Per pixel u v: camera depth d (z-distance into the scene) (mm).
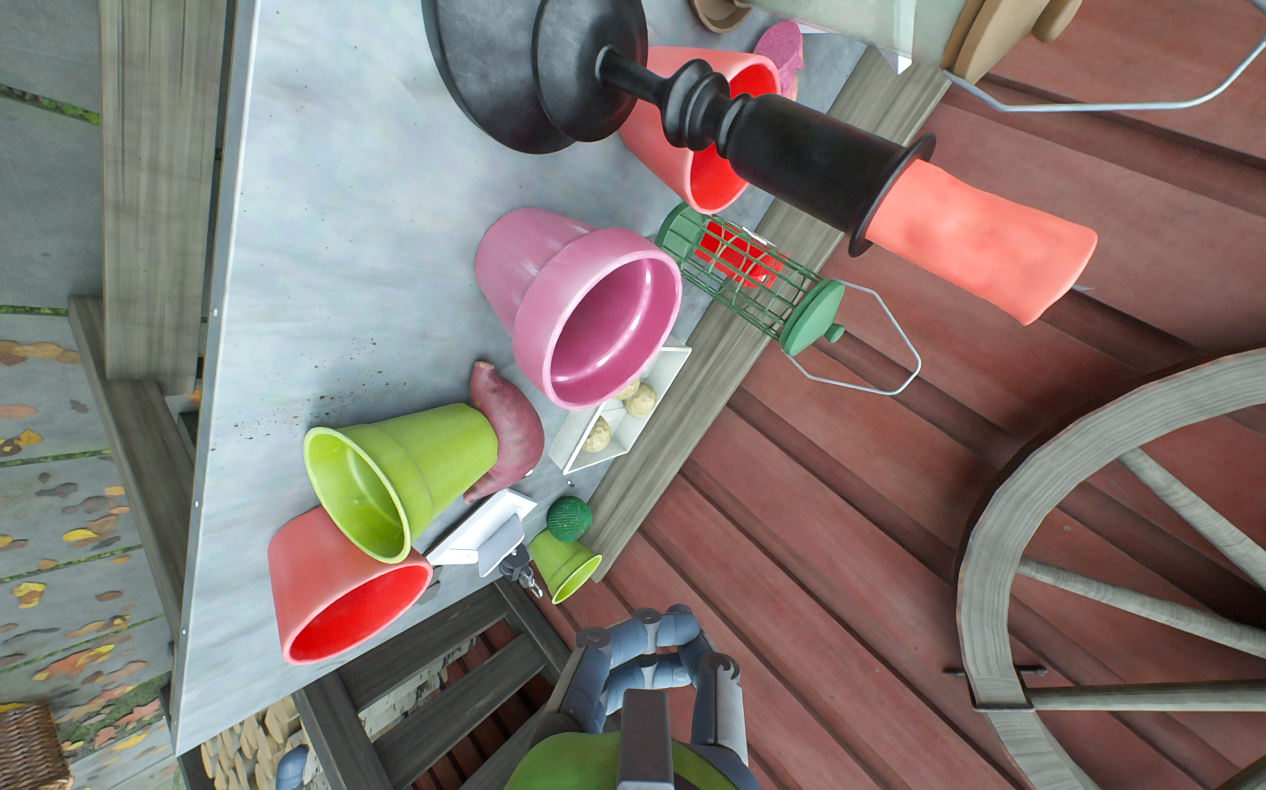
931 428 565
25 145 606
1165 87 432
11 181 616
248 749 1045
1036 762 483
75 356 775
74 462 871
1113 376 470
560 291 244
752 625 747
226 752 1131
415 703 1044
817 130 158
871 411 601
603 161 349
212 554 313
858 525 624
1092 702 460
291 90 193
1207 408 393
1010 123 511
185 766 1309
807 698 706
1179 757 481
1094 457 436
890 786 649
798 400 654
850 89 557
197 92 530
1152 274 447
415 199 261
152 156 535
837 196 158
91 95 620
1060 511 504
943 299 546
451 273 312
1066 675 522
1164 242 441
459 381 387
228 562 328
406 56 215
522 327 259
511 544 544
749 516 732
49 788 1112
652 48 309
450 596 669
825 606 670
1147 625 473
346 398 313
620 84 214
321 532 337
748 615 729
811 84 504
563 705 151
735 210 561
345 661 556
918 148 140
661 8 301
